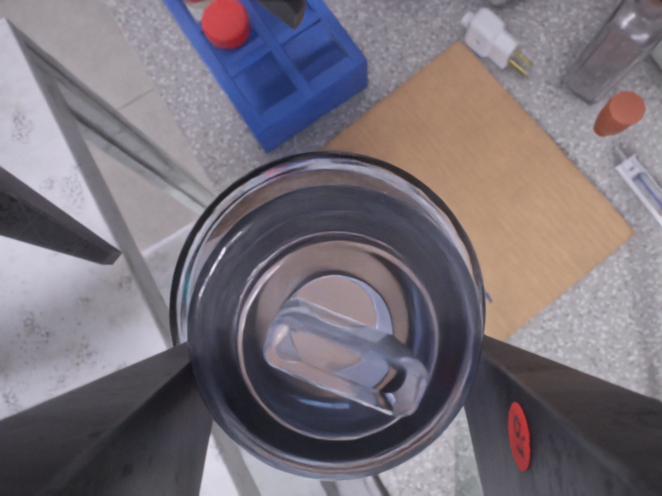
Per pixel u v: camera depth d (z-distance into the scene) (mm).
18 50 490
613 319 442
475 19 448
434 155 466
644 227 451
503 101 469
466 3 488
